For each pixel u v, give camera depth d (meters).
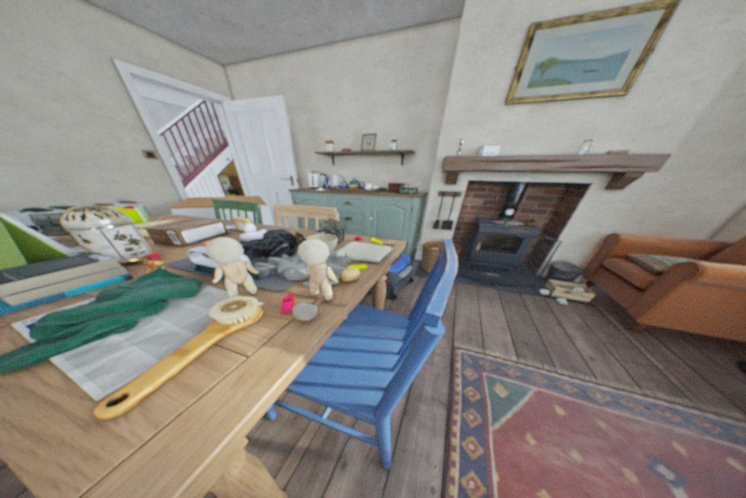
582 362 1.045
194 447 0.209
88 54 1.484
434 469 0.653
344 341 0.661
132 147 1.787
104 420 0.230
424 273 1.963
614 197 1.486
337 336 0.681
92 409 0.240
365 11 1.462
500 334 1.222
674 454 0.696
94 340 0.332
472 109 1.495
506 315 1.392
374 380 0.537
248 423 0.240
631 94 1.221
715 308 1.023
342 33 1.694
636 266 1.327
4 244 0.480
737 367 1.034
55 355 0.306
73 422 0.228
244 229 0.810
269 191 2.752
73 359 0.302
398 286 1.532
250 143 2.468
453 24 1.531
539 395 0.876
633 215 1.753
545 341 1.176
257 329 0.368
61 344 0.301
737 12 0.989
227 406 0.246
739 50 1.037
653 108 1.221
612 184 1.415
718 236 1.616
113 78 1.608
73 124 1.499
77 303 0.429
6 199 1.344
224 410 0.242
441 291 0.303
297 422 0.769
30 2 1.262
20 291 0.401
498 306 1.488
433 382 0.929
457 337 1.192
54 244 0.547
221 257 0.382
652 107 1.220
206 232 0.839
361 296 0.506
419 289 1.691
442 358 1.053
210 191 3.507
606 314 1.422
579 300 1.563
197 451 0.206
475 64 1.372
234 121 2.375
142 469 0.193
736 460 0.683
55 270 0.439
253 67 2.152
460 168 1.590
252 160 2.584
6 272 0.422
